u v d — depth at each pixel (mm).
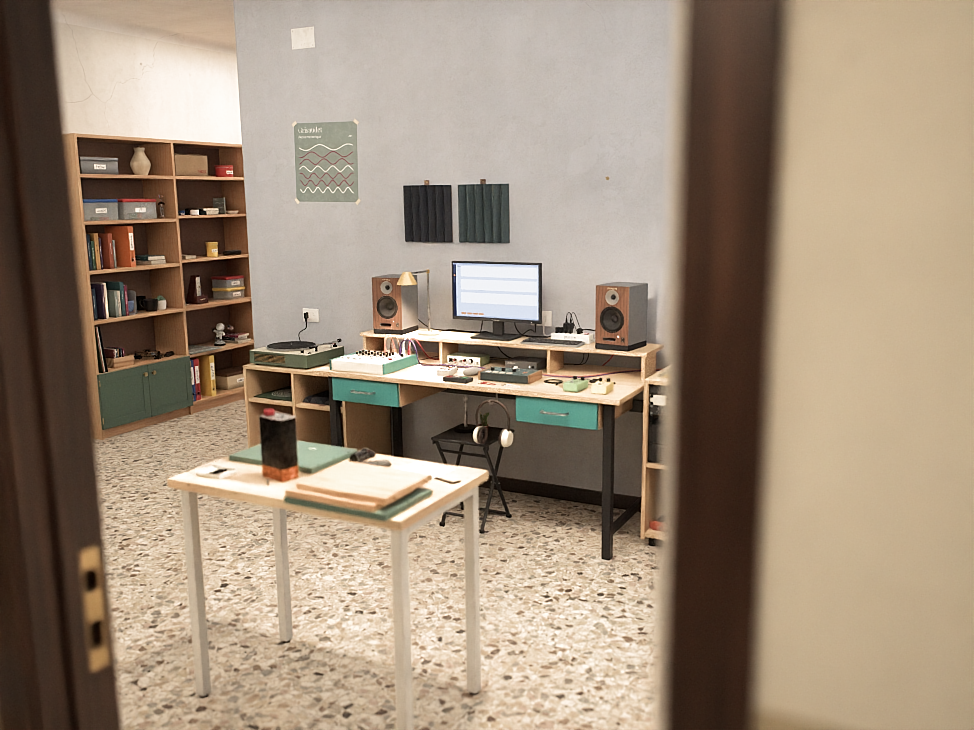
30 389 1199
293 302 5398
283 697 2908
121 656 3183
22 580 1215
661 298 4342
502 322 4554
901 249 652
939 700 693
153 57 6609
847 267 671
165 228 6553
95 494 1304
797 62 663
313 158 5151
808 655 734
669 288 870
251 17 5186
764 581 741
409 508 2473
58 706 1276
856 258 667
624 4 4187
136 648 3238
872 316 669
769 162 670
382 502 2399
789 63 666
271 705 2863
